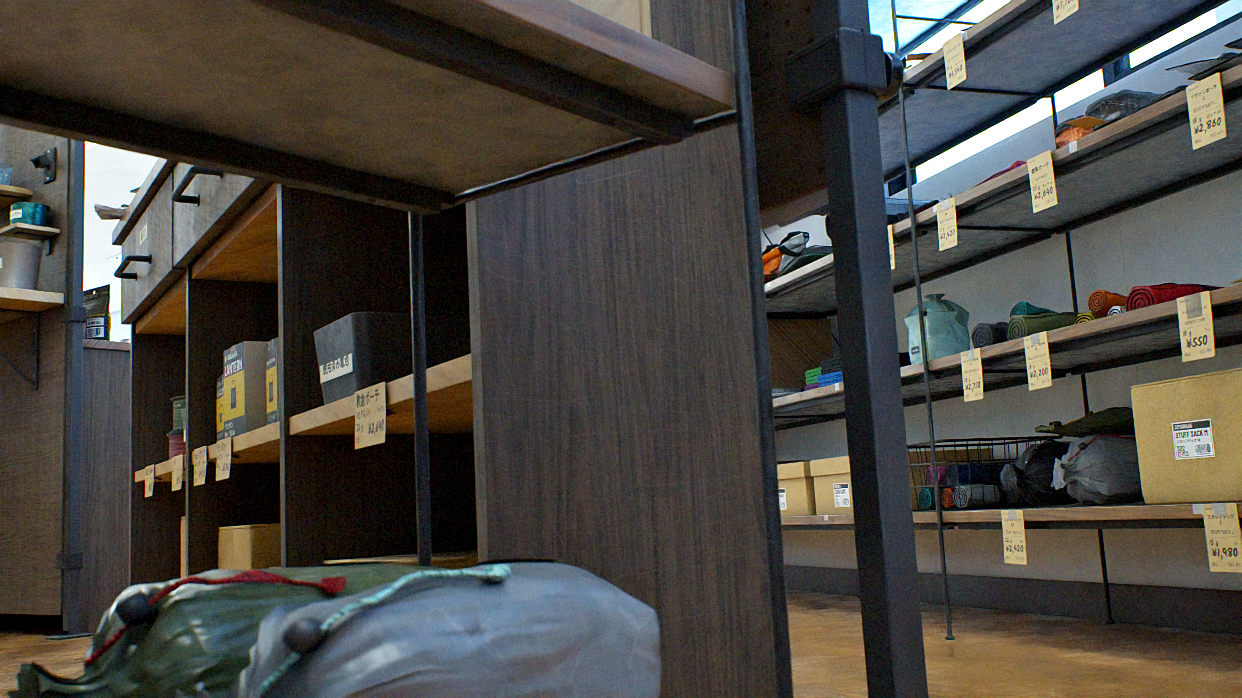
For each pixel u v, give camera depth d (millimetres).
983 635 2069
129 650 463
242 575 493
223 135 575
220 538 1542
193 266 1603
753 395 867
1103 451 1861
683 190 862
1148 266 2101
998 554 2513
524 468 762
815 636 2191
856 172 824
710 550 827
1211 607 1960
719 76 570
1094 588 2224
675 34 880
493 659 417
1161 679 1504
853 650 1957
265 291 1657
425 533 692
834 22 844
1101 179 1900
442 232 1285
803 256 2621
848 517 2380
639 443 810
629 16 564
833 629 2294
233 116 549
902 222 2186
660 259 842
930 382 2325
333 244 1219
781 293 2712
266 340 1648
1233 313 1496
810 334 3076
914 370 2150
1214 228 1961
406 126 576
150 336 2026
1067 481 1861
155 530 1984
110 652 463
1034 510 1832
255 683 398
